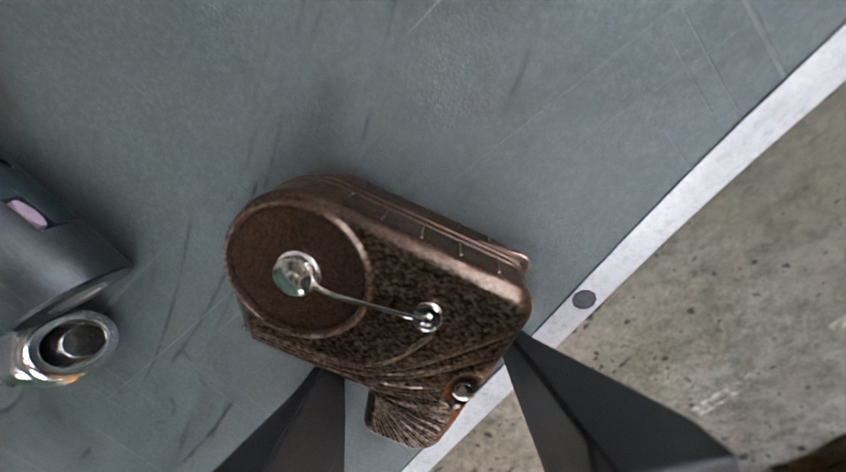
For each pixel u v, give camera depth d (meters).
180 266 0.155
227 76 0.119
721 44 0.098
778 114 0.103
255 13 0.110
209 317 0.166
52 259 0.126
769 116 0.103
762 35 0.097
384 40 0.108
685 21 0.097
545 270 0.133
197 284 0.158
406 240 0.092
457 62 0.108
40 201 0.132
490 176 0.121
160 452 0.216
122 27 0.117
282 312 0.109
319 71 0.114
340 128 0.121
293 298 0.106
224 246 0.098
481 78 0.109
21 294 0.121
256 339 0.113
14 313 0.121
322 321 0.108
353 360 0.111
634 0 0.097
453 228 0.112
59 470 0.235
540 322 0.143
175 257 0.154
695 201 0.115
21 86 0.130
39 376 0.144
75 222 0.141
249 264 0.103
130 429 0.210
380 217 0.096
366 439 0.187
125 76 0.124
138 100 0.127
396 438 0.123
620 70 0.103
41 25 0.121
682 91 0.104
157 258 0.155
